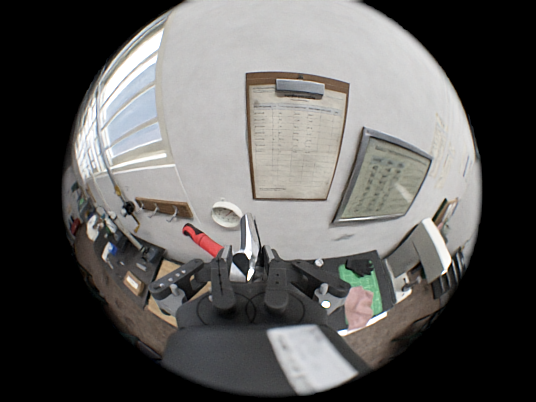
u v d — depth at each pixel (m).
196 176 0.351
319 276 0.079
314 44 0.141
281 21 0.102
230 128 0.272
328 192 0.365
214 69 0.183
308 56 0.164
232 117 0.256
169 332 0.475
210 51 0.150
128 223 0.641
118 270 0.395
